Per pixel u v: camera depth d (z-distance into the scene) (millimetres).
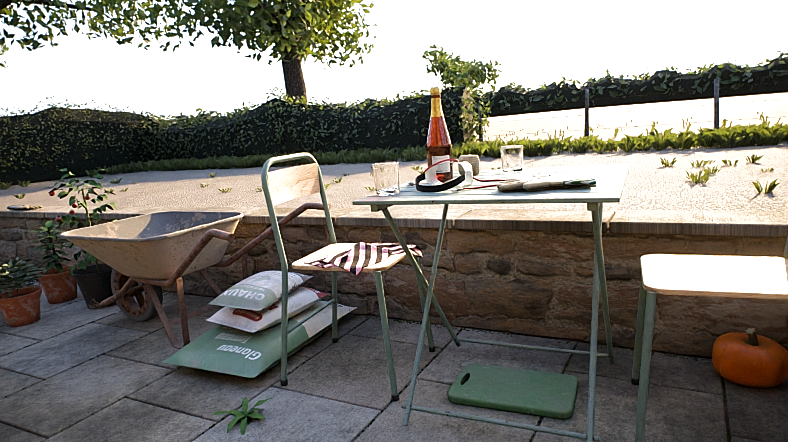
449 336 2309
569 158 9648
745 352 1707
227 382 2061
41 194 11325
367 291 2622
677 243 1931
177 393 2009
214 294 3154
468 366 1959
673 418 1598
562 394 1720
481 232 2281
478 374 1894
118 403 1975
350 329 2483
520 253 2223
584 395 1757
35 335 2775
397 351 2202
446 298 2417
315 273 2768
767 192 4913
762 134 9128
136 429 1787
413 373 1714
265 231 2619
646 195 5319
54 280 3256
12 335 2808
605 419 1617
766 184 4963
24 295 2906
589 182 1375
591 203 1266
